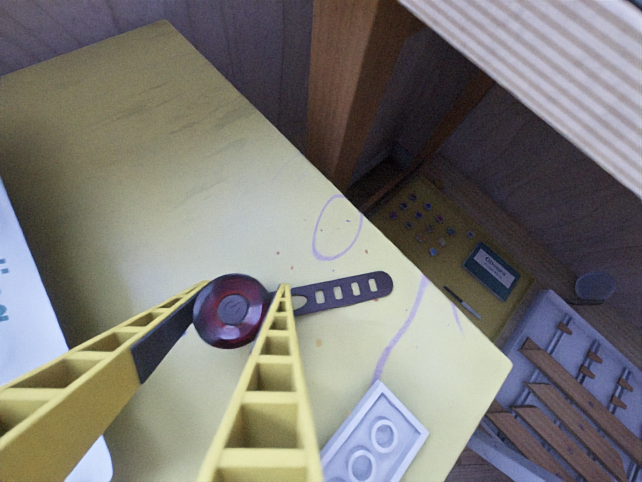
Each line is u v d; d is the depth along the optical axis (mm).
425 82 697
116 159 136
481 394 126
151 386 107
